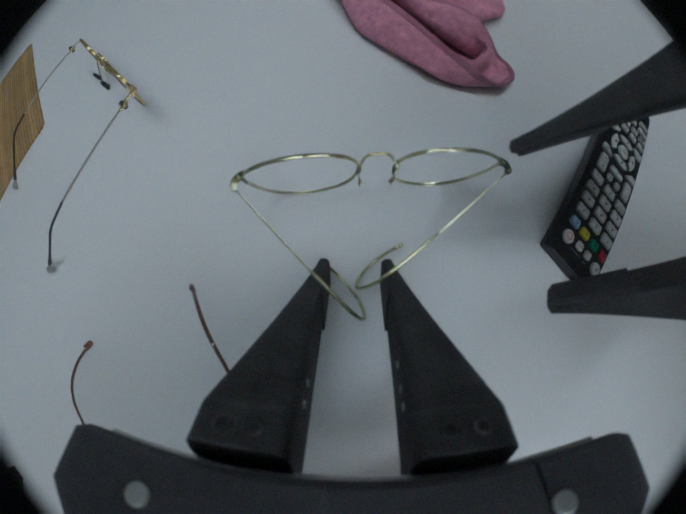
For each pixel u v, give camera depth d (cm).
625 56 17.7
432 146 15.8
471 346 15.0
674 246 16.1
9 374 13.6
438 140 15.9
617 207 14.1
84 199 15.1
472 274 15.3
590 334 15.2
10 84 15.6
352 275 15.2
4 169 14.8
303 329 8.9
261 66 16.0
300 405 6.7
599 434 14.7
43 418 13.6
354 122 15.8
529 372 15.0
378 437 14.5
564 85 16.7
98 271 14.8
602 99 5.1
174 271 14.9
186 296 14.9
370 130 15.8
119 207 15.1
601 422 14.8
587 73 17.0
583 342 15.2
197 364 14.6
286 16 16.4
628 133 14.3
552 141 6.6
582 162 15.4
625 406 14.9
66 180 15.2
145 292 14.8
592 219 14.1
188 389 14.5
